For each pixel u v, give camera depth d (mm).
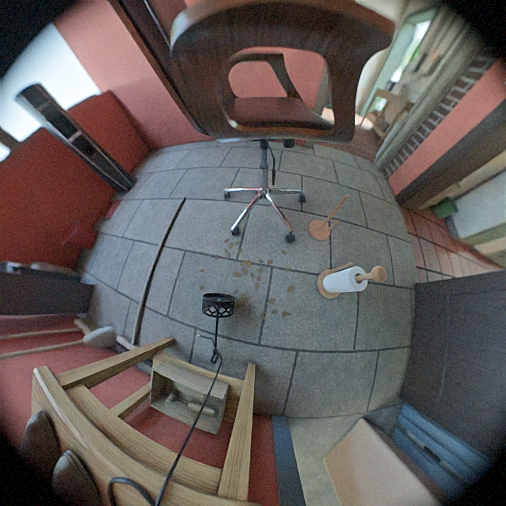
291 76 545
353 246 737
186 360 527
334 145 1197
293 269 693
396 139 713
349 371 493
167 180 983
